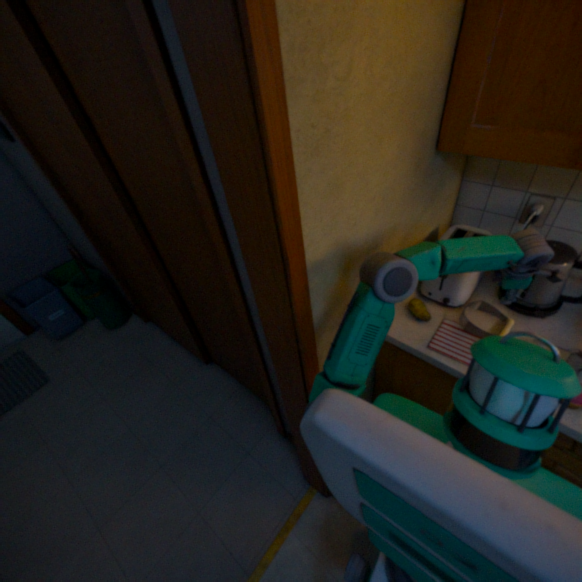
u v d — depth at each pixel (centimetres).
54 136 150.9
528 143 91.0
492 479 31.8
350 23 58.6
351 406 37.6
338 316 101.8
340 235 83.6
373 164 82.2
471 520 30.1
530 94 85.6
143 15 66.7
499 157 96.7
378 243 102.8
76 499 186.4
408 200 107.0
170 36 67.2
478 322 123.9
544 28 78.4
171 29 66.0
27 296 262.8
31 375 246.5
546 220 128.7
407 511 39.7
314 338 91.7
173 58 70.1
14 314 262.8
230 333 173.3
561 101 83.0
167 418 210.8
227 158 60.5
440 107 97.4
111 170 140.8
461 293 124.1
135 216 155.0
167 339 255.3
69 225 236.1
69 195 195.3
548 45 79.4
